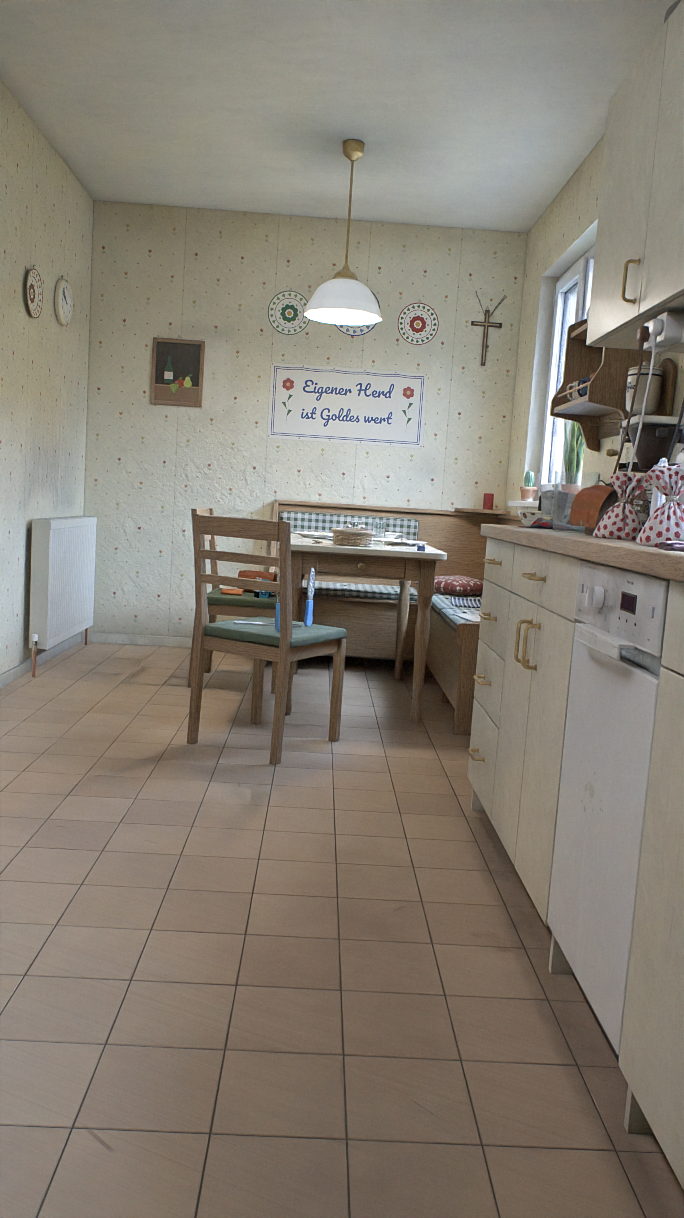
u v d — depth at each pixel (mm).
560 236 4406
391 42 3137
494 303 5212
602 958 1482
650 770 1326
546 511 3030
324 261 5160
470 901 2162
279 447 5276
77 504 5149
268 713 3896
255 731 3587
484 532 2675
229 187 4734
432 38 3093
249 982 1739
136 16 3075
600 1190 1261
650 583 1361
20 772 2897
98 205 5094
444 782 3083
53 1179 1216
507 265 5189
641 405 2848
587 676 1656
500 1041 1599
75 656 4893
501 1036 1615
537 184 4401
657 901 1270
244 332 5195
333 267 5166
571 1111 1424
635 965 1337
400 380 5245
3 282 3789
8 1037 1519
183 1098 1395
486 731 2562
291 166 4376
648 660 1414
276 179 4569
